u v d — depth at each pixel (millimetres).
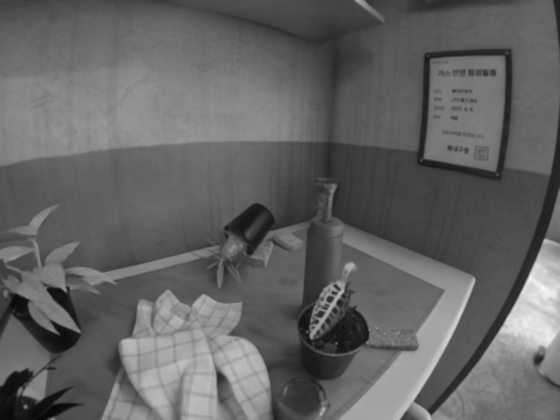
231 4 416
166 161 512
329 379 232
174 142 511
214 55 502
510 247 398
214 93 536
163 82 451
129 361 199
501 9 282
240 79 566
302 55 661
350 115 751
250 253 498
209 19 459
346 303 204
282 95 661
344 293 215
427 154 553
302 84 694
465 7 351
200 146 556
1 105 231
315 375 235
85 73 335
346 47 692
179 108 494
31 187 319
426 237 598
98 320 282
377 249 580
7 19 171
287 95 672
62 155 353
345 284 224
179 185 549
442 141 510
